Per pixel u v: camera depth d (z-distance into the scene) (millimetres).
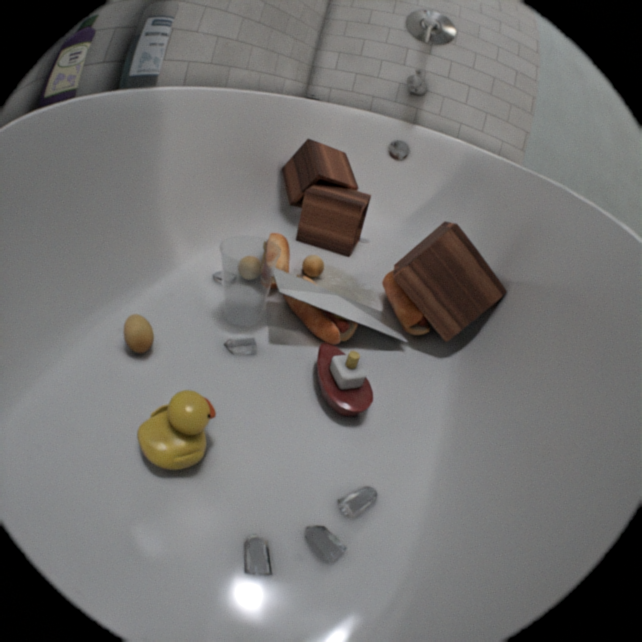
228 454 344
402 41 823
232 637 166
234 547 256
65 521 205
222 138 633
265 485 323
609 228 214
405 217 1003
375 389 470
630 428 116
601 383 176
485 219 769
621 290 179
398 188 1000
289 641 174
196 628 164
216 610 191
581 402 195
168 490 288
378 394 463
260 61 706
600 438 148
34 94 212
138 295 512
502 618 101
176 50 443
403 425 422
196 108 517
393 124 936
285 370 469
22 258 292
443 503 307
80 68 244
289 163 870
